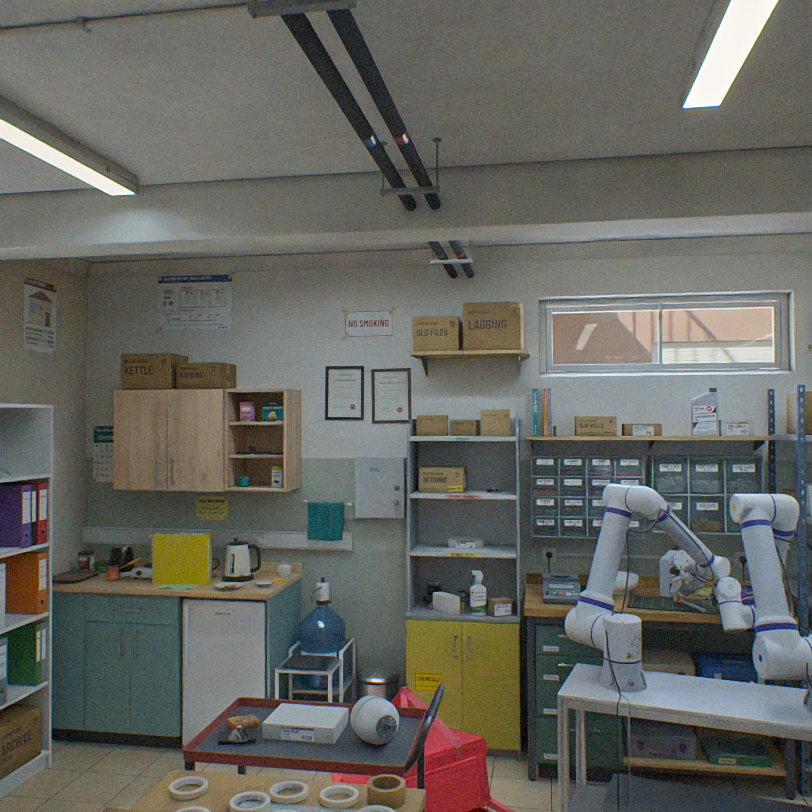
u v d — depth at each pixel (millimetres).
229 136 2804
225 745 2481
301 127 2720
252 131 2756
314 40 1764
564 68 2269
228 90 2413
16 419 4215
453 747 3214
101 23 1972
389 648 4704
